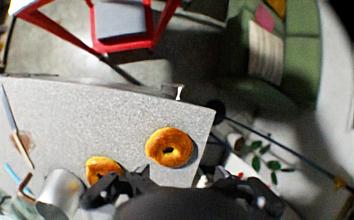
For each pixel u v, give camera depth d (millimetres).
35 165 268
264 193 77
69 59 922
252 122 1459
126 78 1077
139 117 287
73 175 290
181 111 300
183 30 1027
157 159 299
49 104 237
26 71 835
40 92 224
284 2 550
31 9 150
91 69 994
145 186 91
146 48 1029
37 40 776
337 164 455
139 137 300
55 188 229
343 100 437
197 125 317
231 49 873
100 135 282
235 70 809
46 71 898
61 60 906
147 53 1044
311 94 602
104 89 255
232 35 854
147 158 319
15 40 685
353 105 339
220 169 143
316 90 571
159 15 950
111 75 1045
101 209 76
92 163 276
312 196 601
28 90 214
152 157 298
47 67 889
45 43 812
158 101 284
